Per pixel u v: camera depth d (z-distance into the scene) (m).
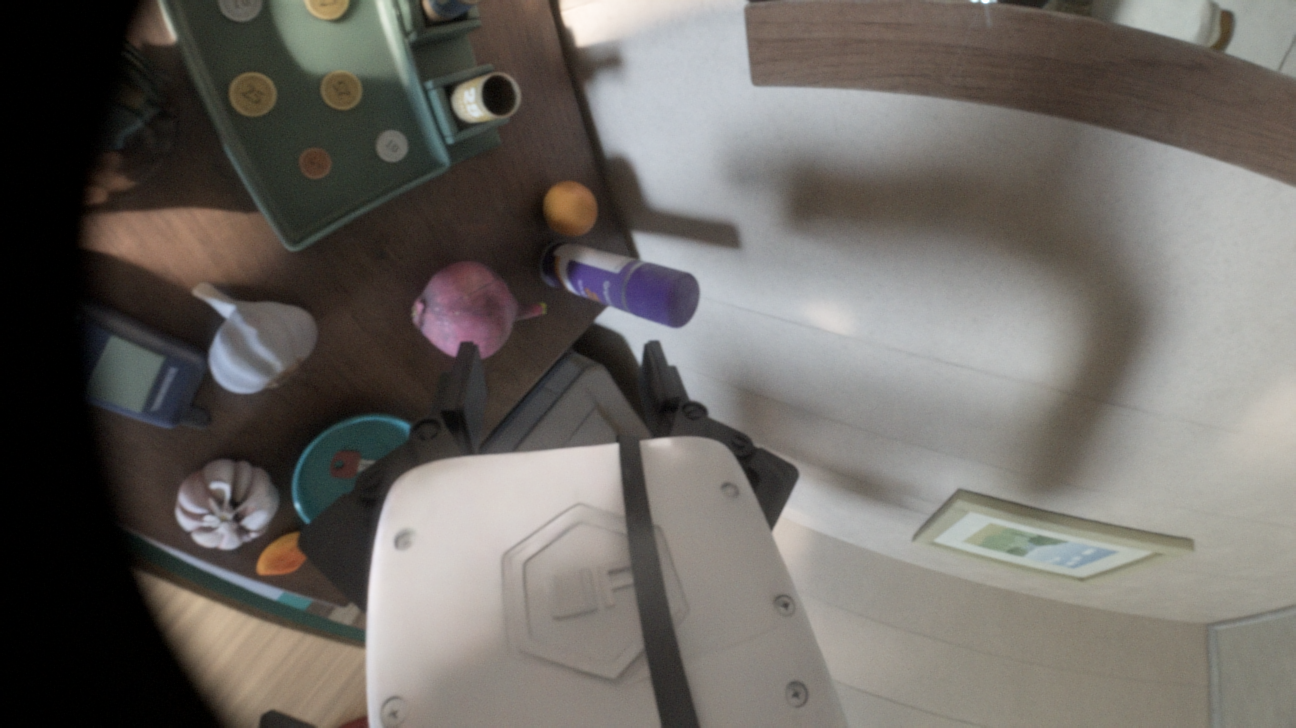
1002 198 0.230
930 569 0.907
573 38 0.276
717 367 0.556
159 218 0.060
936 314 0.320
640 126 0.316
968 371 0.347
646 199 0.378
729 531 0.086
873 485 0.624
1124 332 0.244
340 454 0.160
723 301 0.438
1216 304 0.190
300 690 0.133
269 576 0.105
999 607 0.792
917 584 0.880
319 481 0.144
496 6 0.205
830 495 0.749
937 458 0.478
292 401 0.135
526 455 0.082
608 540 0.073
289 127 0.112
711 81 0.261
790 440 0.628
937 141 0.226
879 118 0.232
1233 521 0.304
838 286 0.347
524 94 0.255
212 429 0.088
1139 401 0.274
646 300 0.266
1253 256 0.158
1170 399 0.256
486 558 0.057
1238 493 0.274
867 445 0.529
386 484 0.070
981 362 0.333
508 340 0.298
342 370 0.166
